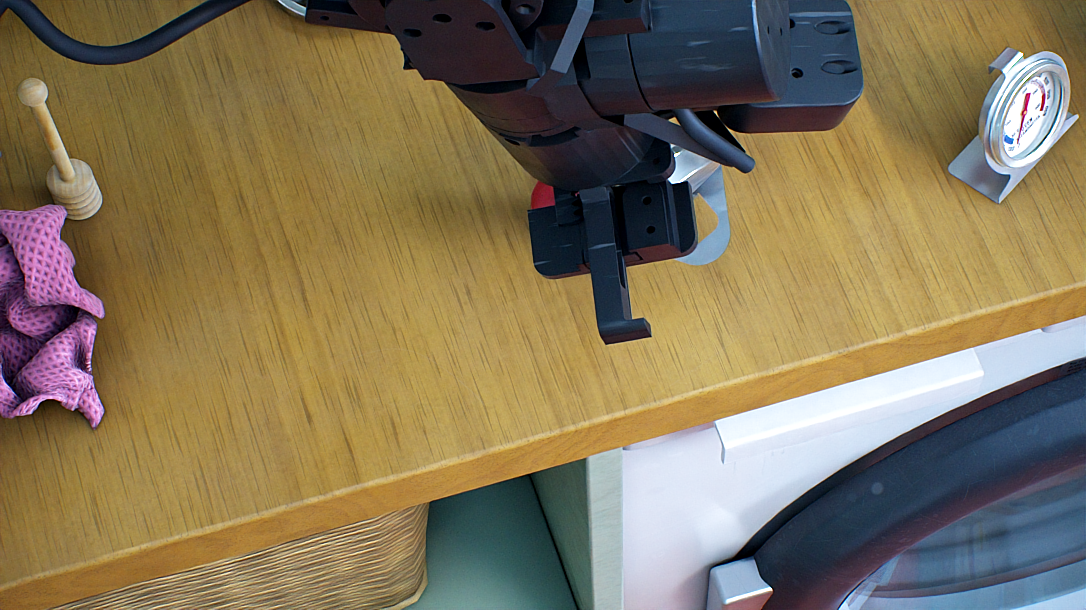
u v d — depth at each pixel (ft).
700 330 3.616
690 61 2.670
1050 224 3.674
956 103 3.772
